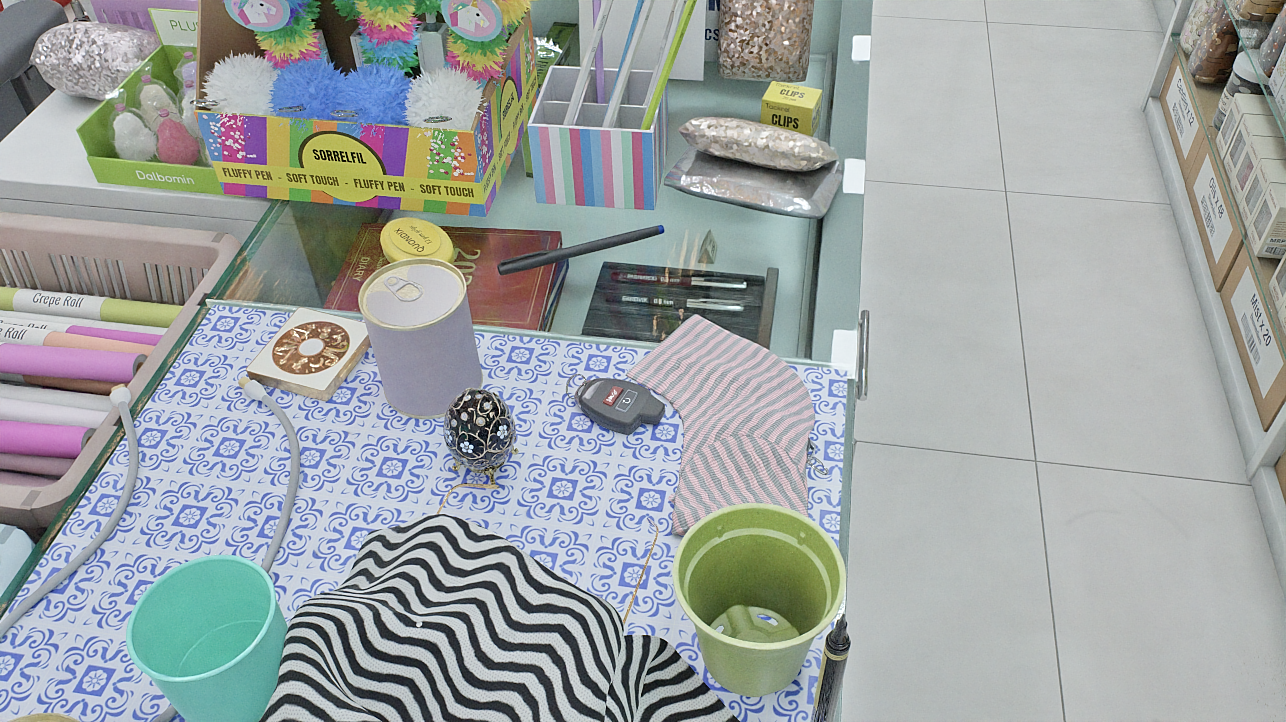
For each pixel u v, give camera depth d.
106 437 0.805
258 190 0.978
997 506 1.797
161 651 0.582
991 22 2.971
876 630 1.638
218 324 0.860
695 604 0.618
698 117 0.958
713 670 0.615
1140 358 2.034
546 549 0.698
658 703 0.617
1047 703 1.546
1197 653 1.596
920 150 2.540
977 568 1.712
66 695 0.633
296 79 0.909
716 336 0.832
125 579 0.690
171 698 0.553
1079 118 2.619
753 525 0.619
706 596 0.634
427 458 0.755
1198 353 2.039
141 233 0.982
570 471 0.743
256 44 1.012
